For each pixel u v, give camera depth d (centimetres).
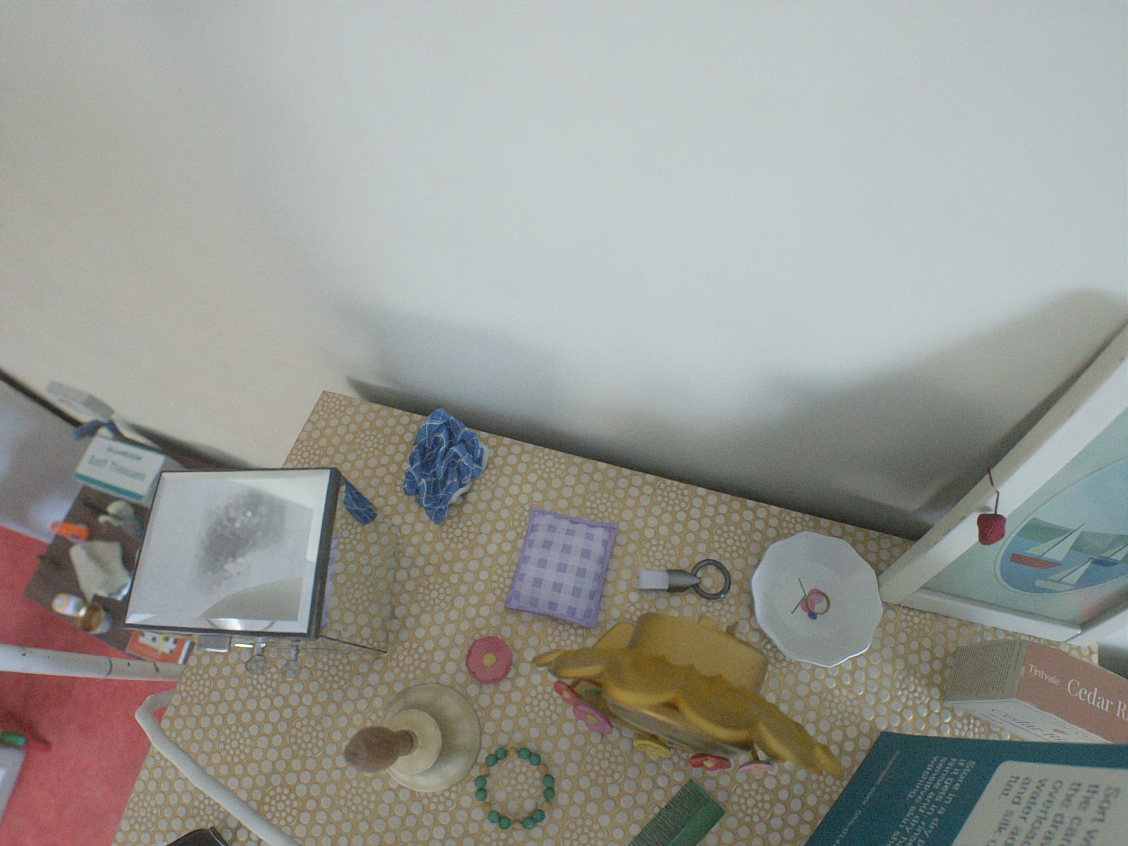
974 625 42.6
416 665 42.9
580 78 21.4
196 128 29.3
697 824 36.7
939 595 41.3
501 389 48.4
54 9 22.9
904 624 43.0
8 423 123.5
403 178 29.2
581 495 49.2
